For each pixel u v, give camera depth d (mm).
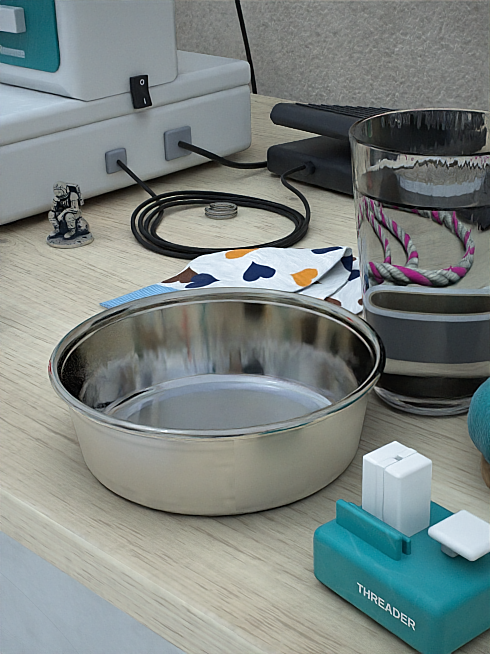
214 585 390
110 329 503
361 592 366
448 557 362
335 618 372
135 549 411
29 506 442
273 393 519
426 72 999
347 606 378
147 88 783
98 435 427
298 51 1096
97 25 744
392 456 371
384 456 371
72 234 719
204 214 765
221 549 410
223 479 415
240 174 851
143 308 513
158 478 420
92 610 473
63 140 749
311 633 366
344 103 1076
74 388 475
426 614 342
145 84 780
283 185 821
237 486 418
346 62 1059
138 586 401
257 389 523
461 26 959
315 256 644
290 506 434
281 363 524
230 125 862
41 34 744
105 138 775
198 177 847
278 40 1109
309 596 383
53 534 433
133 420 497
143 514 432
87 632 483
